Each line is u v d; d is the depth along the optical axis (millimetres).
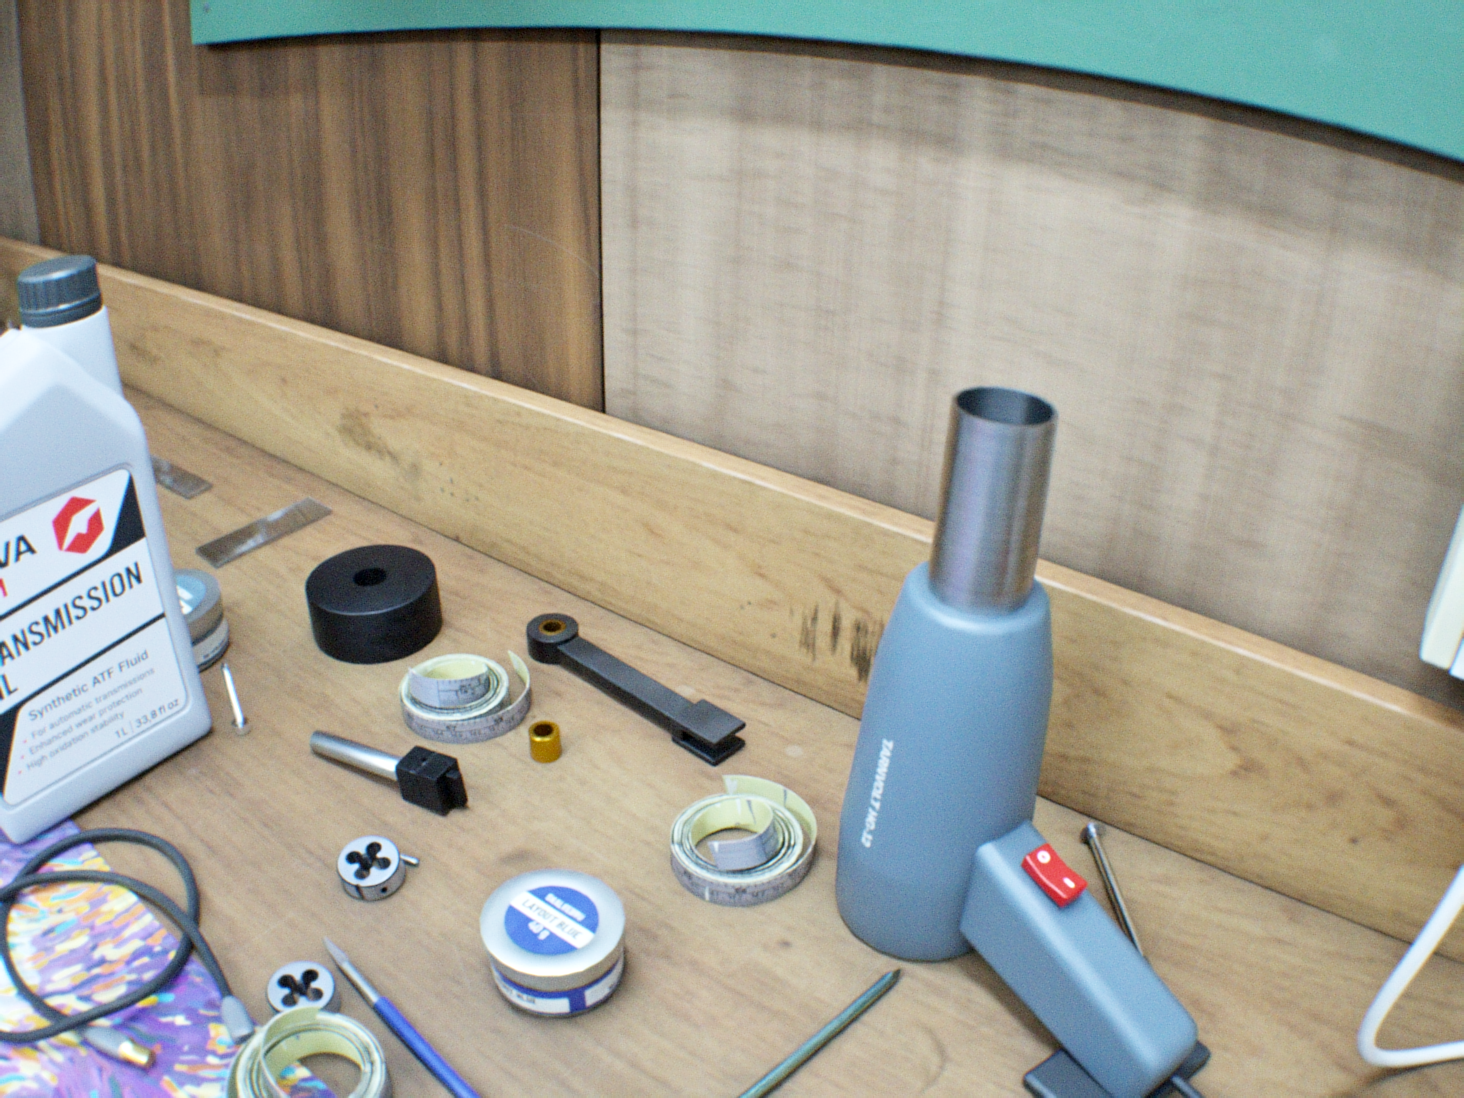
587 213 581
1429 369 357
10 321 1196
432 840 497
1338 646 424
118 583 477
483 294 657
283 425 827
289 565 709
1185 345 418
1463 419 355
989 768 387
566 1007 408
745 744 566
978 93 426
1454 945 410
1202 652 445
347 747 532
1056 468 478
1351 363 377
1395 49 304
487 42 572
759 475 564
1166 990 368
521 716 576
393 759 522
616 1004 420
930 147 450
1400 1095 354
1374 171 341
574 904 426
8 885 426
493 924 413
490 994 421
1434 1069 362
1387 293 356
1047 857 394
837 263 503
